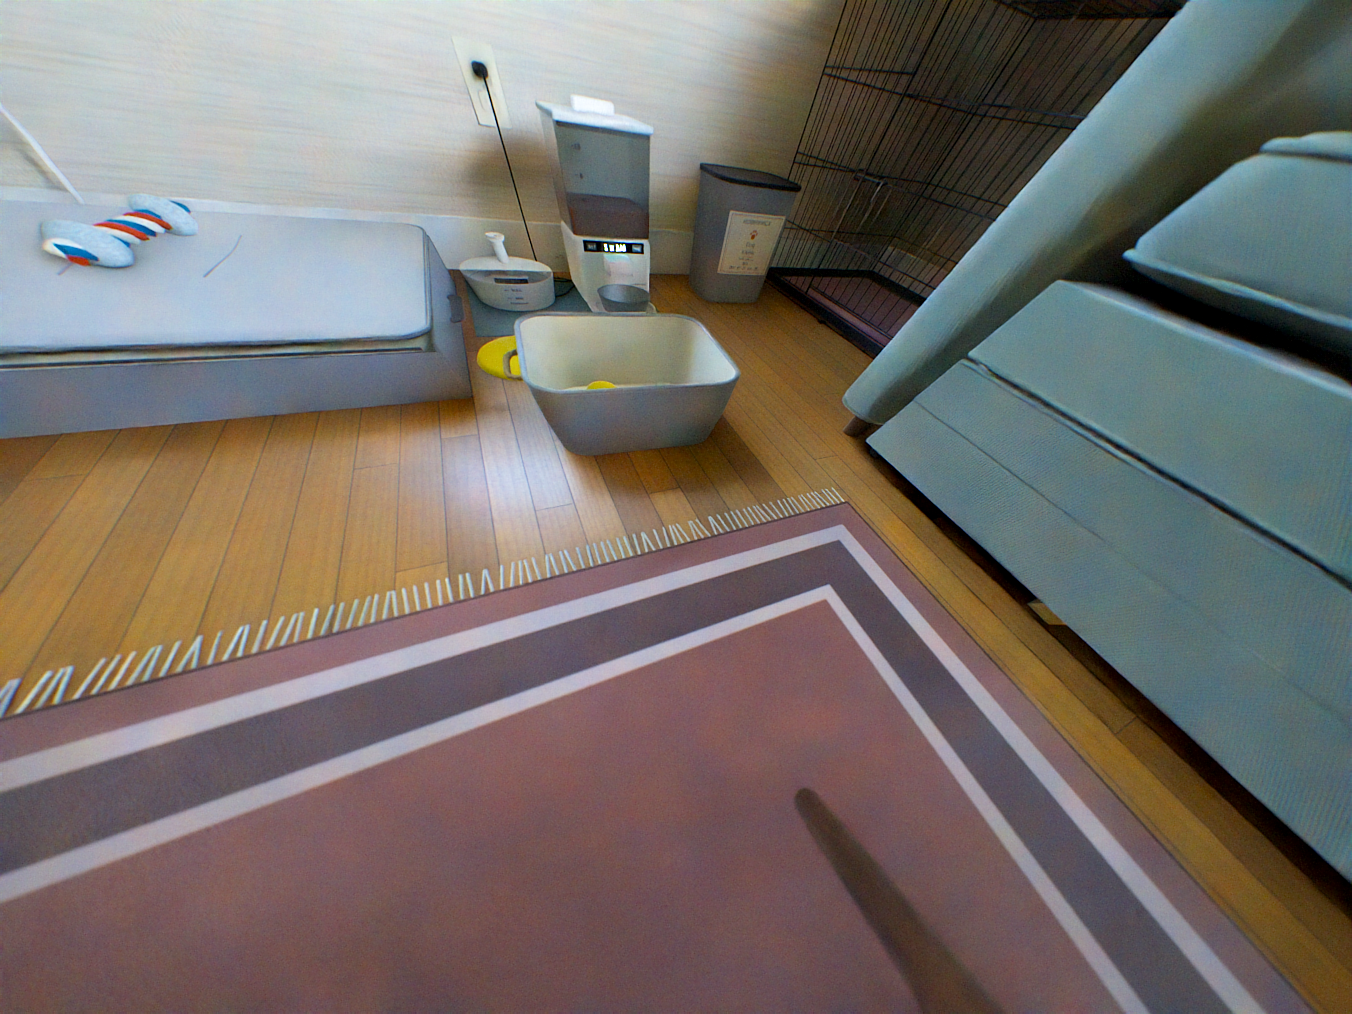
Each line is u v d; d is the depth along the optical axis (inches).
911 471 18.97
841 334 36.58
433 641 12.59
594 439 18.18
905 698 13.59
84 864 8.44
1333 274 7.71
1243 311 9.33
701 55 25.77
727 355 17.90
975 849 10.94
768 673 13.48
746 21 24.89
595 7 22.40
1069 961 9.67
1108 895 10.67
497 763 10.68
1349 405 7.86
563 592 14.42
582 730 11.51
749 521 18.51
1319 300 7.97
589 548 16.15
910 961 6.09
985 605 17.15
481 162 27.53
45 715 10.00
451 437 19.44
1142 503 11.37
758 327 34.80
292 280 17.67
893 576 17.25
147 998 7.45
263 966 7.89
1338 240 7.54
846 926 9.51
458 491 17.18
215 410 17.24
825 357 32.52
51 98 19.70
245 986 7.70
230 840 8.99
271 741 10.30
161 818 9.07
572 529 16.68
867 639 14.94
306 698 11.06
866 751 12.25
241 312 15.53
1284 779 10.66
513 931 8.69
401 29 21.03
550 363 20.91
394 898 8.76
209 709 10.57
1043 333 12.12
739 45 25.88
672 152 30.66
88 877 8.33
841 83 29.76
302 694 11.11
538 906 9.00
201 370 15.31
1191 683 11.80
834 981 8.88
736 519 18.31
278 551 14.10
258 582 13.25
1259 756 10.97
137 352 14.93
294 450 17.40
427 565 14.57
